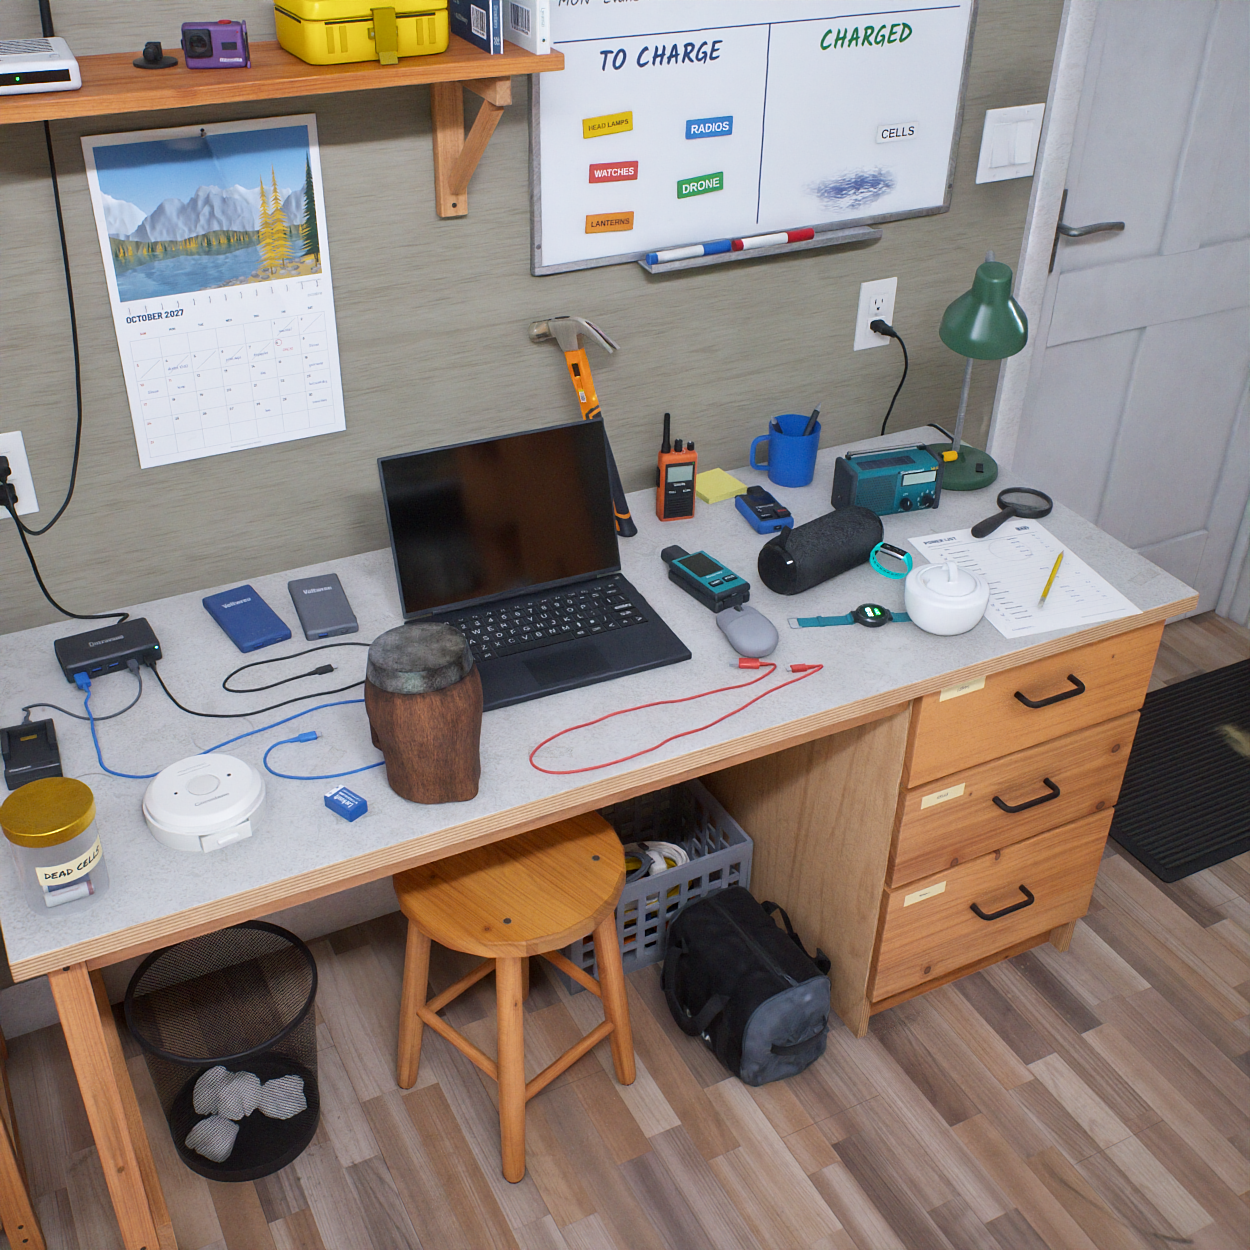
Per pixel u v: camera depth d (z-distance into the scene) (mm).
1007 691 2002
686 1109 2197
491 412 2126
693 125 2022
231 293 1852
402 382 2035
